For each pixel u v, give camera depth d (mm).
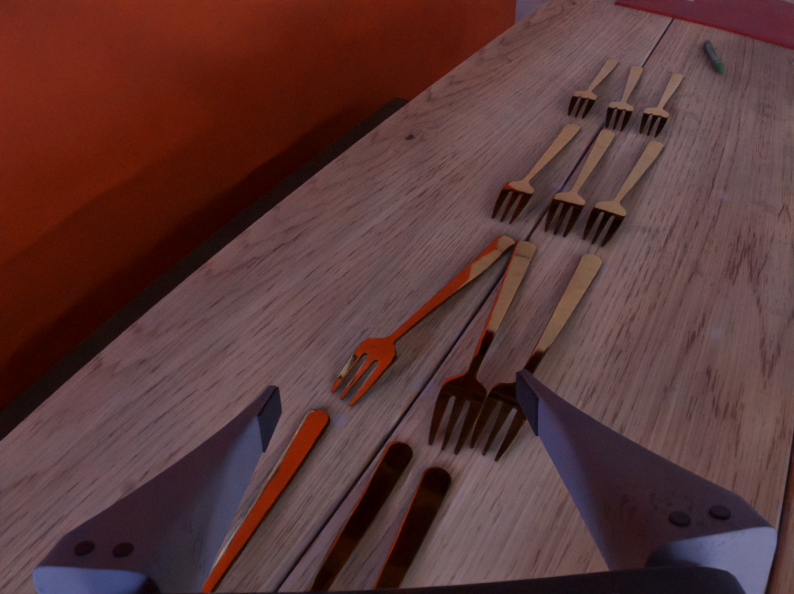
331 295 304
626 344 265
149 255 870
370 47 1177
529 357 253
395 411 247
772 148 393
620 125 425
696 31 590
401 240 334
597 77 481
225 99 885
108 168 744
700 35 580
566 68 512
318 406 251
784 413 228
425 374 261
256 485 224
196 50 795
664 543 90
